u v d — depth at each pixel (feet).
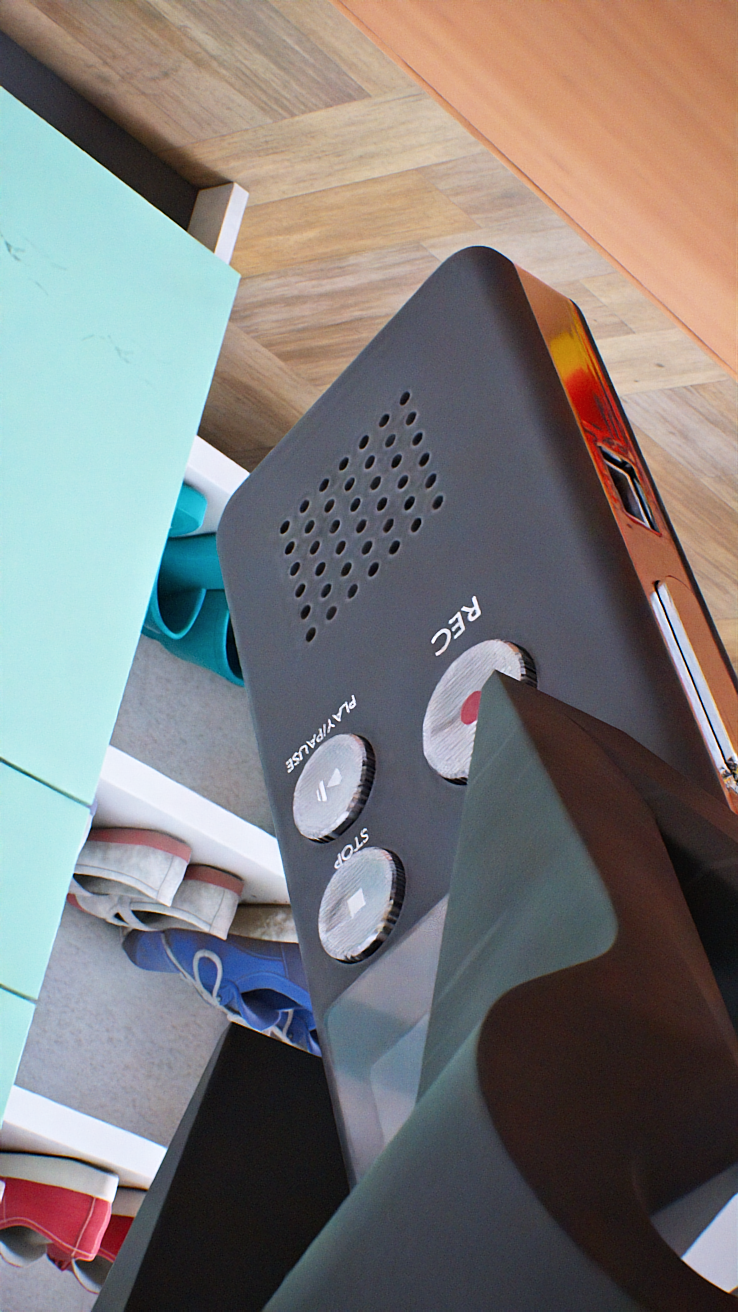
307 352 7.676
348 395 0.700
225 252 6.788
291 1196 0.572
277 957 7.965
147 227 6.476
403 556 0.645
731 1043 0.358
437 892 0.577
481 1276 0.296
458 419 0.651
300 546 0.687
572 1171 0.298
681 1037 0.336
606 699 0.558
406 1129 0.318
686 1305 0.289
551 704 0.529
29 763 6.075
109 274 6.364
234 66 6.309
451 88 1.523
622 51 1.449
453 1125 0.304
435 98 1.538
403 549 0.647
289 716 0.656
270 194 6.851
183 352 6.551
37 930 6.066
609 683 0.560
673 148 1.529
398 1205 0.309
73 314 6.263
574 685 0.569
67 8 6.237
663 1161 0.316
